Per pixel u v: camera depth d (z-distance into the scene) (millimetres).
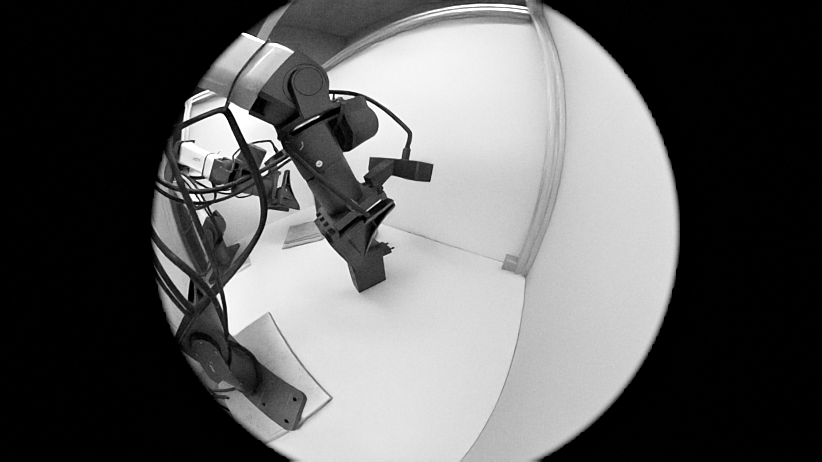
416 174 198
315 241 414
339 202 179
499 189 298
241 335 128
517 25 85
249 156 99
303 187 622
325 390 116
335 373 142
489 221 337
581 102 82
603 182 73
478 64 195
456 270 335
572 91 95
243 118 267
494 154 275
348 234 189
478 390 126
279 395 74
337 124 149
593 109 62
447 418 97
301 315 214
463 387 133
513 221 307
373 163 261
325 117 148
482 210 336
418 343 196
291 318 203
